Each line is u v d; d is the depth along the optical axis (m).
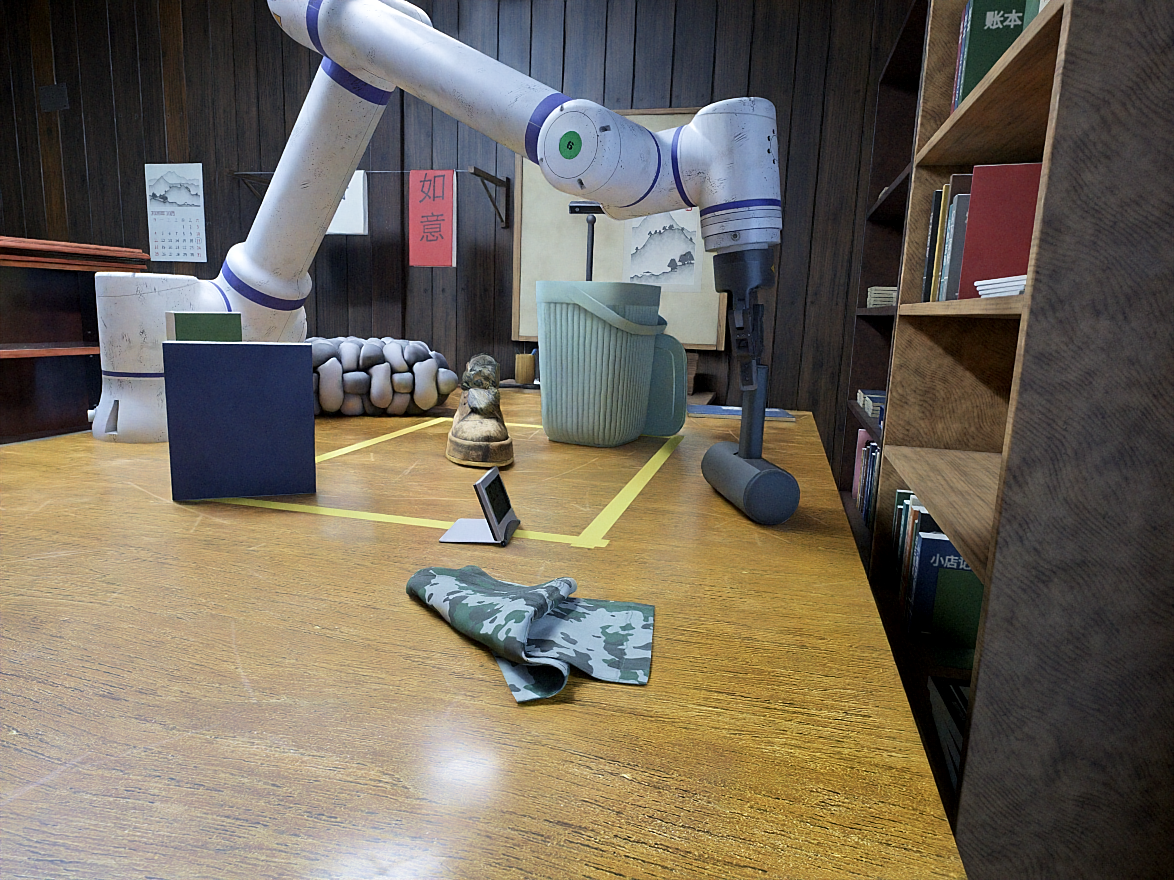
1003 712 0.851
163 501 0.916
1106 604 0.806
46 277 2.456
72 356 2.562
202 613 0.599
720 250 0.929
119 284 1.234
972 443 1.623
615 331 1.316
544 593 0.587
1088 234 0.754
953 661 1.323
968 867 0.890
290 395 0.945
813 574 0.741
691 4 2.655
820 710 0.486
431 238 2.679
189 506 0.898
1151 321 0.753
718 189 0.891
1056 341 0.777
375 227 3.073
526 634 0.518
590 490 1.050
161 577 0.671
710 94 2.687
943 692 1.093
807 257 2.694
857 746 0.446
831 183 2.636
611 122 0.802
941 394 1.622
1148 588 0.793
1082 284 0.763
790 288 2.726
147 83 3.257
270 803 0.377
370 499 0.960
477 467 1.171
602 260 2.833
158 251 3.372
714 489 1.083
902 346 1.626
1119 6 0.717
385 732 0.443
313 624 0.586
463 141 2.944
